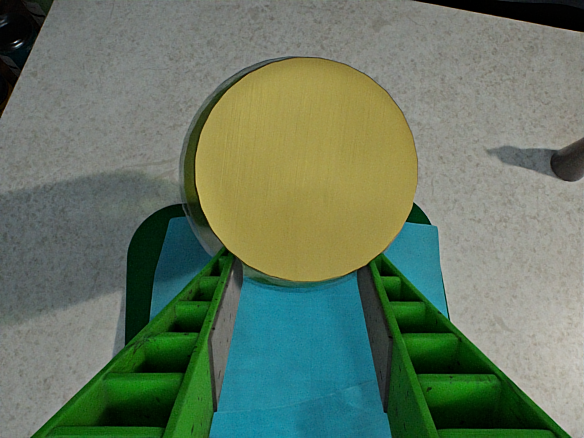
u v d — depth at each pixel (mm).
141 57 480
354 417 358
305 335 392
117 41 485
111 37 486
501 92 477
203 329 119
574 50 494
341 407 365
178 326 134
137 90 468
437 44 493
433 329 127
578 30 1430
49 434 87
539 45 495
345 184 150
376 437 348
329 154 150
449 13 505
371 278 148
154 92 468
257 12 500
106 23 491
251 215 149
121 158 445
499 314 409
